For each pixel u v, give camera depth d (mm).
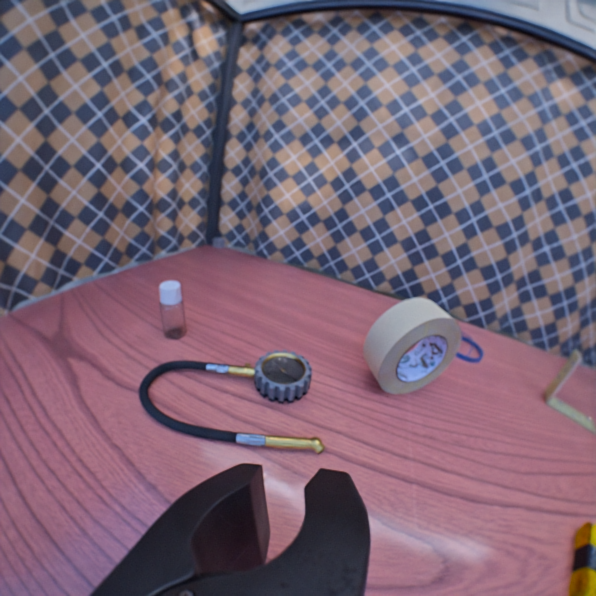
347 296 577
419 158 488
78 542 89
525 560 97
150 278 499
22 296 312
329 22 418
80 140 325
